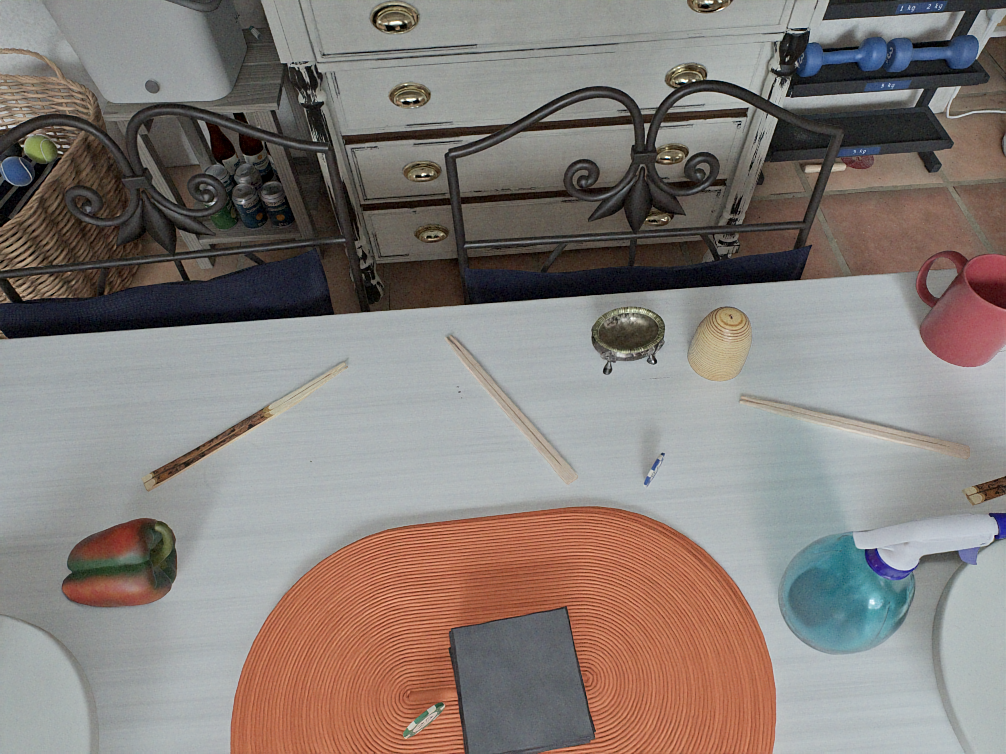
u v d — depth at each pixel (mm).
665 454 712
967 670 532
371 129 1424
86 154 1560
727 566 645
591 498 687
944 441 706
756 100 763
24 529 684
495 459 714
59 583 653
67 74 1904
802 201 2014
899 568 488
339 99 1362
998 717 514
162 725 582
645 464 706
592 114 1434
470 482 700
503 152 1500
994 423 722
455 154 790
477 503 687
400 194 1576
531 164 1533
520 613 614
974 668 533
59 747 519
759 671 582
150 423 749
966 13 1861
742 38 1277
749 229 886
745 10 1231
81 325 863
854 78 1830
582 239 884
